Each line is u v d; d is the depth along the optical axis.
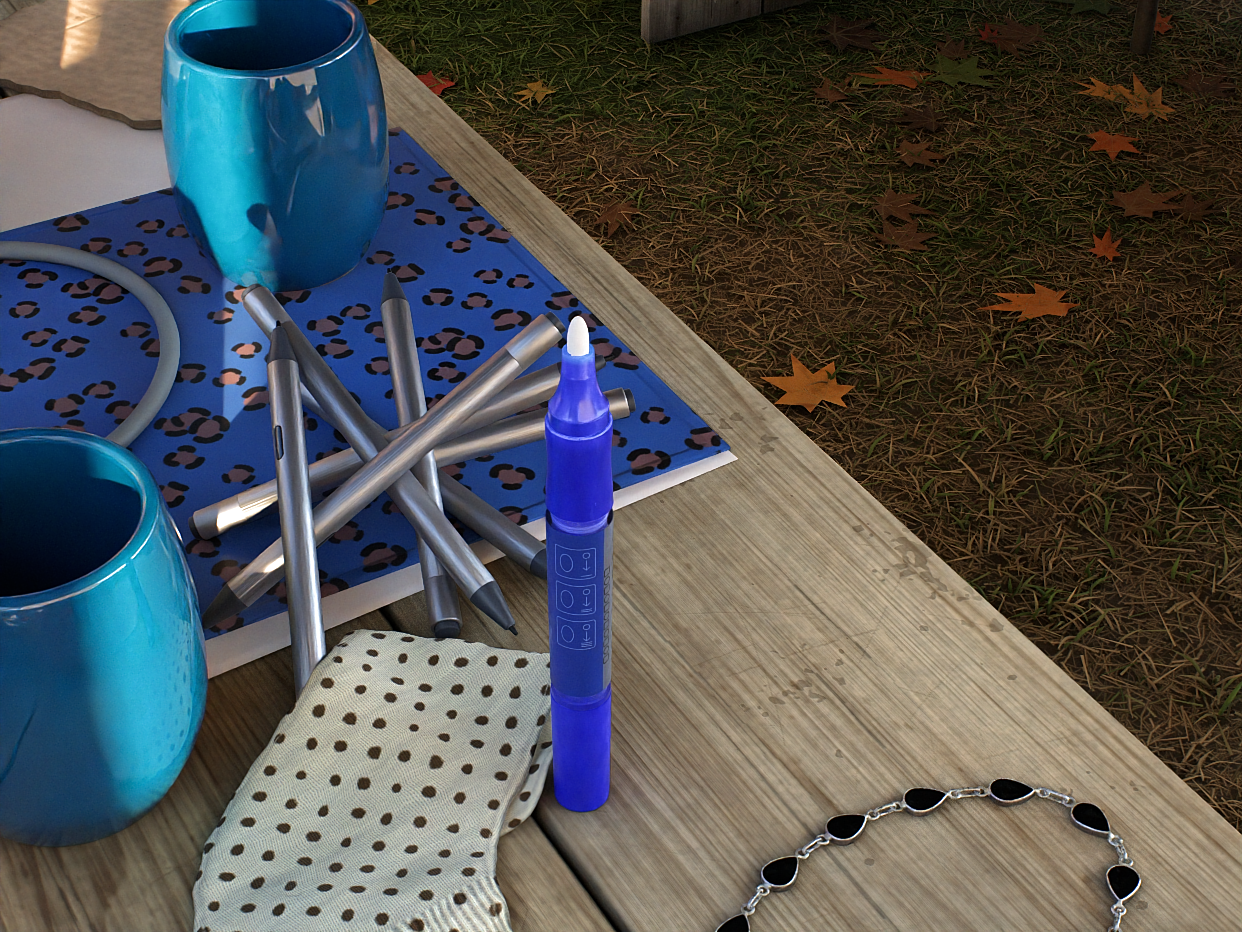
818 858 0.551
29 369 0.725
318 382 0.638
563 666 0.530
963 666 0.610
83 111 0.878
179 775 0.575
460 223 0.806
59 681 0.503
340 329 0.747
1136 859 0.552
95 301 0.760
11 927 0.532
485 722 0.578
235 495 0.647
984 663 0.612
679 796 0.568
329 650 0.615
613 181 2.326
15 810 0.527
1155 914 0.537
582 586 0.511
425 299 0.763
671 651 0.615
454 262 0.783
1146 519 1.853
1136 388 2.008
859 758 0.580
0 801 0.525
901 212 2.275
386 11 2.677
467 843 0.550
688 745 0.584
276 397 0.627
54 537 0.569
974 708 0.596
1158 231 2.247
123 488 0.545
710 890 0.542
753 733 0.588
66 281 0.771
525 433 0.661
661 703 0.597
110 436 0.683
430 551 0.625
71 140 0.858
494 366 0.620
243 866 0.545
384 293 0.685
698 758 0.580
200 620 0.547
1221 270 2.189
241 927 0.529
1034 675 0.608
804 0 2.678
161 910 0.537
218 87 0.707
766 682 0.604
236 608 0.615
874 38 2.615
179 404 0.710
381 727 0.572
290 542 0.603
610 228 2.242
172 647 0.526
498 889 0.534
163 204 0.816
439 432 0.619
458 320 0.752
